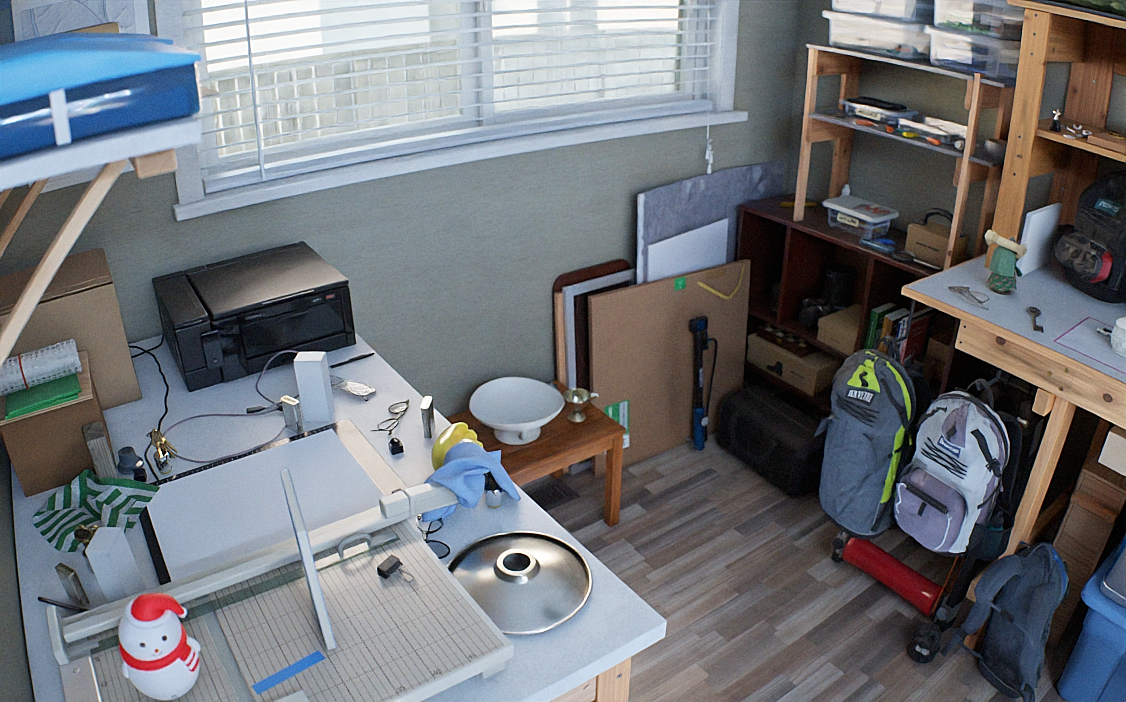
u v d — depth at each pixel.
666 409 2.964
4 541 1.108
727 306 2.944
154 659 0.809
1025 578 1.832
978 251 2.400
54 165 0.566
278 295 1.683
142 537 1.218
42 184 1.065
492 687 0.989
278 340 1.715
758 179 3.014
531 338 2.670
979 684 1.982
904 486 1.910
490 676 1.005
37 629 1.006
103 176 0.696
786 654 2.139
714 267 2.860
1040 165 1.997
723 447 3.067
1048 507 2.264
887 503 2.078
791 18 2.795
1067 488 2.344
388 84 2.044
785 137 3.027
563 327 2.673
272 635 0.971
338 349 1.827
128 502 1.289
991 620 1.929
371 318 2.282
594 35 2.362
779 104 2.935
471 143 2.277
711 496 2.796
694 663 2.122
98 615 0.946
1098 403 1.586
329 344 1.795
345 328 1.808
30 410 1.228
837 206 2.659
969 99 2.075
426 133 2.282
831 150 2.897
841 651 2.137
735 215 3.010
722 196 2.929
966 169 2.158
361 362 1.771
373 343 2.318
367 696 0.893
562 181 2.491
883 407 1.951
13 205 1.562
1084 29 1.912
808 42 2.824
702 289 2.848
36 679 0.921
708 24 2.545
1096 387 1.582
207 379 1.651
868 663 2.090
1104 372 1.545
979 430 1.733
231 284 1.743
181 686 0.834
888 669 2.065
